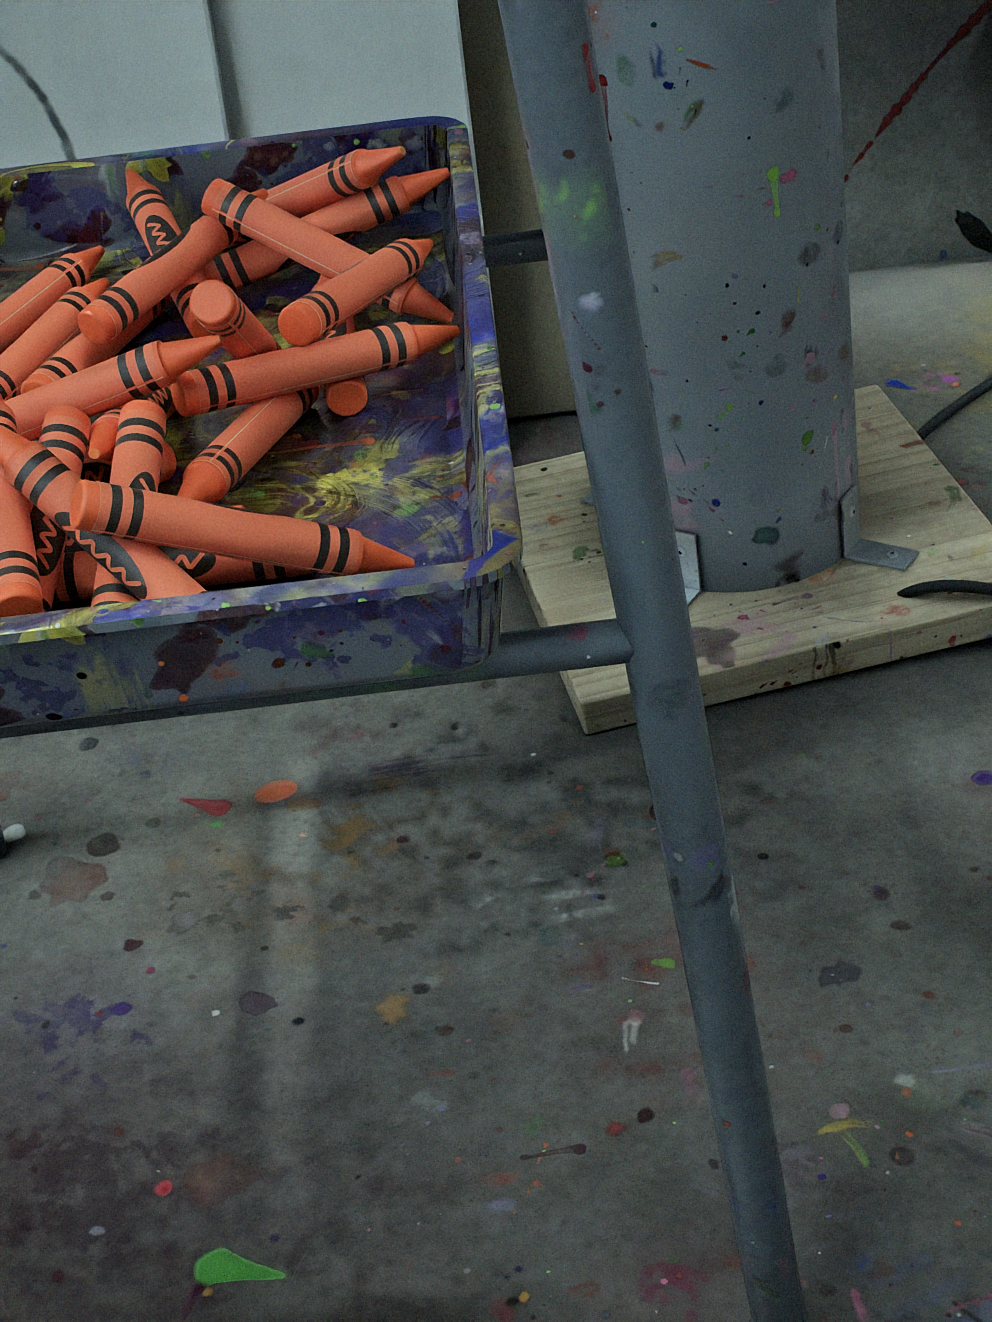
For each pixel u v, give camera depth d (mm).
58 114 1160
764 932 909
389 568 612
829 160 979
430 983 905
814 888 929
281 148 820
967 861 933
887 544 1096
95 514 569
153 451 622
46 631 547
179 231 785
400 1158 825
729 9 910
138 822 1019
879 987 874
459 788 1014
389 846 984
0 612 576
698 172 953
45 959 944
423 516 643
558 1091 846
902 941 895
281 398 683
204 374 664
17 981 934
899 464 1163
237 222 755
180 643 559
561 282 536
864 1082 832
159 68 1152
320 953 928
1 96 1155
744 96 933
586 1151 818
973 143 1386
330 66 1174
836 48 965
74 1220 817
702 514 1061
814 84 950
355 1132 839
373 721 1067
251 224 753
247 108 1182
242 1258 792
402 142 821
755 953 899
